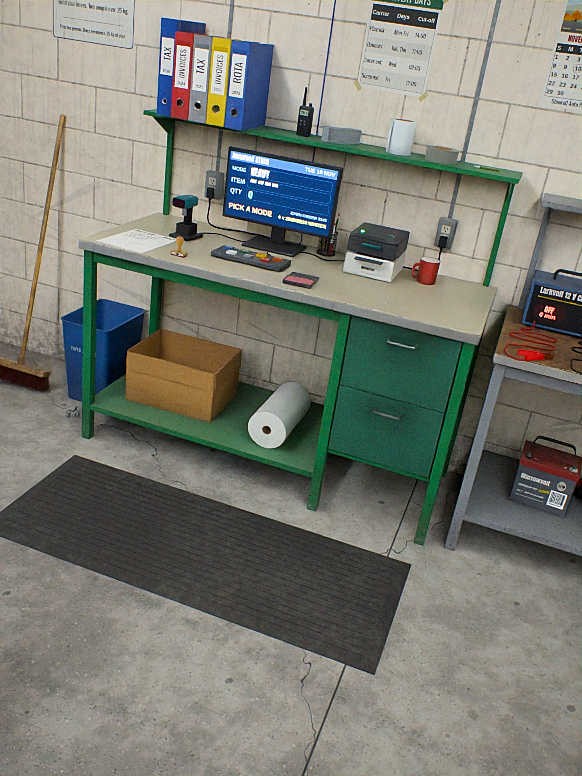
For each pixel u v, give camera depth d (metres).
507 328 2.834
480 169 2.825
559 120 2.812
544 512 2.976
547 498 2.958
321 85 3.060
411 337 2.655
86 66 3.380
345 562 2.785
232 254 2.948
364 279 2.962
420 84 2.930
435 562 2.878
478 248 3.088
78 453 3.242
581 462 2.972
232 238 3.247
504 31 2.765
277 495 3.150
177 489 3.086
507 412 3.308
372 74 2.976
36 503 2.864
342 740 2.095
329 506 3.127
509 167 2.932
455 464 3.488
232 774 1.956
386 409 2.794
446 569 2.848
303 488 3.224
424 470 2.834
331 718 2.157
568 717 2.275
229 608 2.491
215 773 1.952
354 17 2.922
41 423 3.428
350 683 2.284
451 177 3.020
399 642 2.467
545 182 2.908
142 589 2.535
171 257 2.892
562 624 2.652
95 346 3.194
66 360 3.580
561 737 2.203
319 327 3.466
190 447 3.408
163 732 2.043
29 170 3.686
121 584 2.544
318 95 3.079
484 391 3.308
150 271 2.932
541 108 2.818
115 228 3.162
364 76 2.989
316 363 3.541
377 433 2.844
